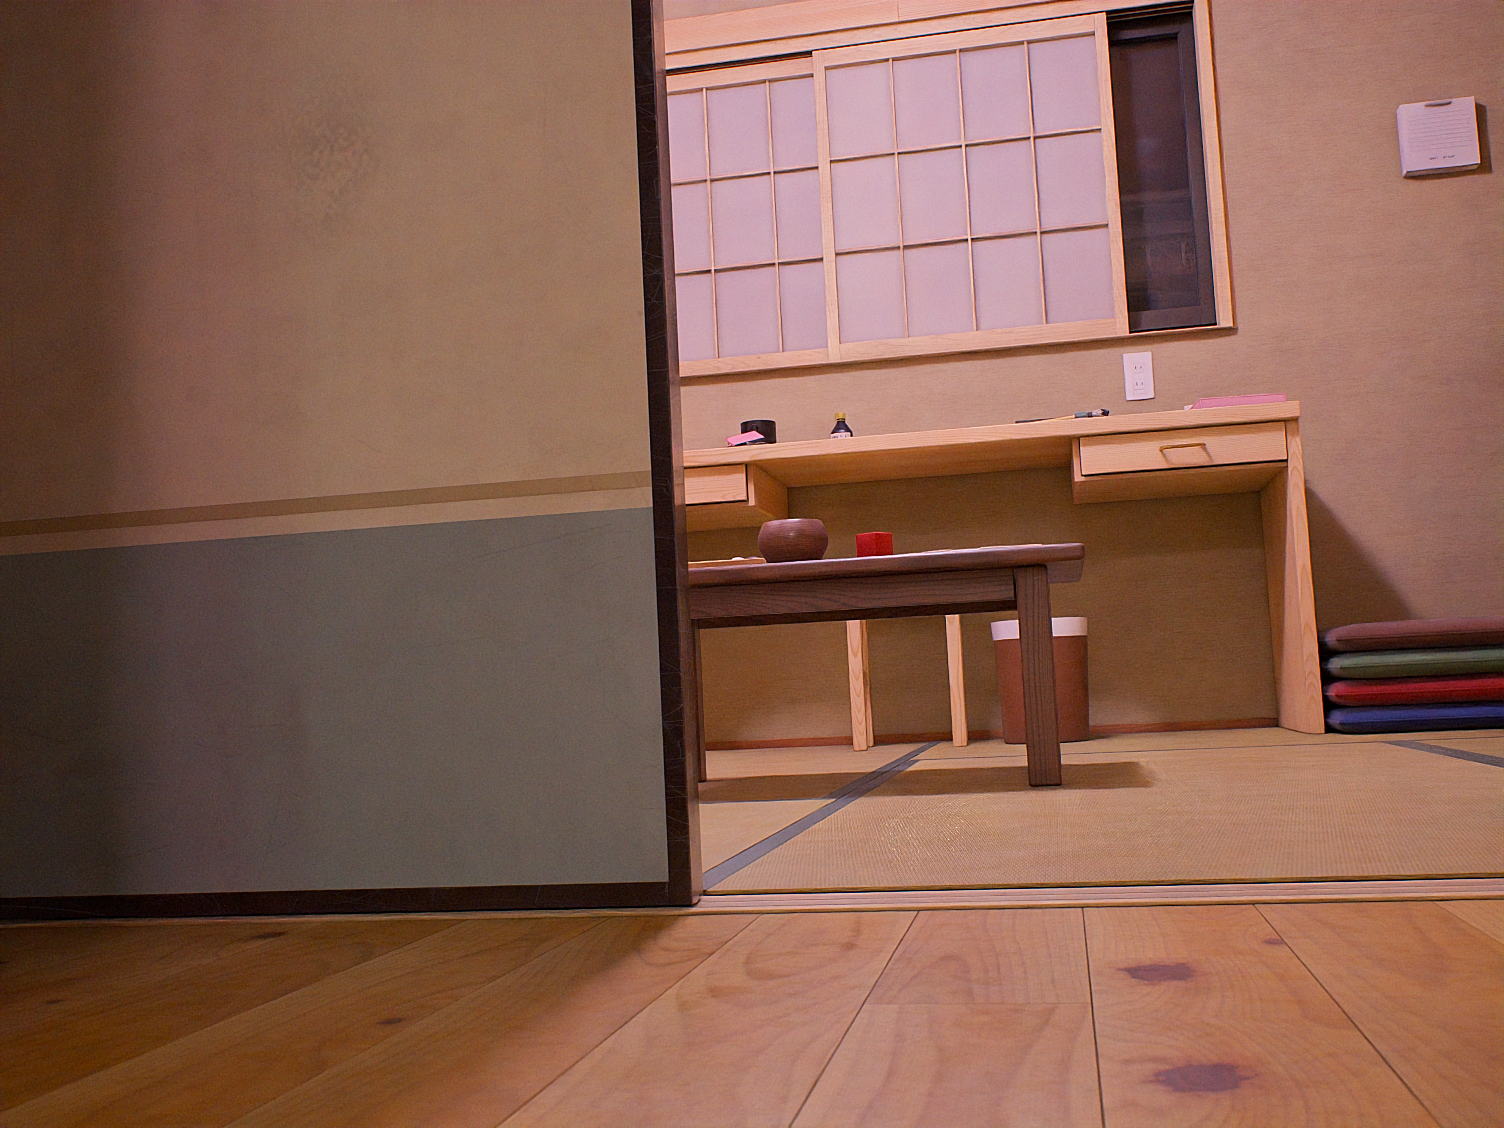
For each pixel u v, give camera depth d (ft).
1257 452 10.568
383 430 3.706
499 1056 2.137
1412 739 9.071
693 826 3.512
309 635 3.701
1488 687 9.804
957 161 12.760
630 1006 2.437
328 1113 1.879
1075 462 10.874
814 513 12.764
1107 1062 1.941
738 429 12.955
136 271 3.880
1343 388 11.983
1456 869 3.445
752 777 8.503
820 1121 1.738
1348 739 9.439
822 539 7.015
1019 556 6.653
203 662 3.753
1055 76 12.649
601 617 3.555
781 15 13.112
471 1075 2.035
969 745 11.285
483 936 3.252
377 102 3.779
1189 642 12.067
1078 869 3.776
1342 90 12.165
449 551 3.645
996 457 11.675
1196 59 12.539
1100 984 2.430
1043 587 6.759
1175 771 7.252
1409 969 2.428
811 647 12.679
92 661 3.815
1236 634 11.999
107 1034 2.420
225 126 3.861
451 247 3.708
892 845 4.553
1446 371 11.837
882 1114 1.754
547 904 3.522
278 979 2.845
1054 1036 2.095
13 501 3.899
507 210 3.686
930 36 12.814
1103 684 12.175
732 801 6.692
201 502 3.790
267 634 3.724
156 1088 2.051
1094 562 12.266
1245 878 3.480
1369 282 12.007
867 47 12.918
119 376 3.866
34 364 3.919
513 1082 1.986
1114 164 12.413
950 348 12.569
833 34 13.052
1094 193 12.506
